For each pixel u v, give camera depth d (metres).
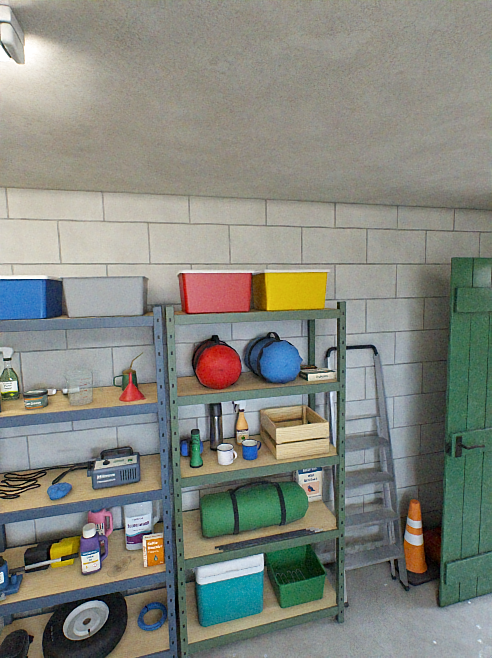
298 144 1.257
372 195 1.945
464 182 1.744
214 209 1.920
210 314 1.564
